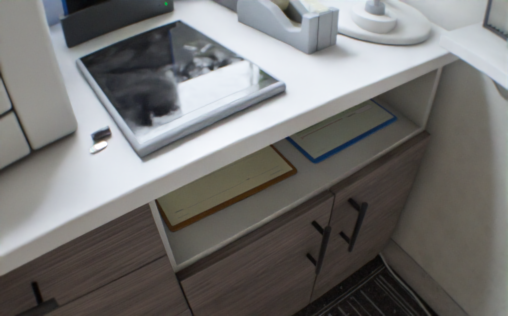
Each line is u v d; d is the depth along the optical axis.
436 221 0.825
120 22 0.558
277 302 0.770
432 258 0.883
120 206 0.324
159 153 0.352
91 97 0.426
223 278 0.567
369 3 0.494
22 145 0.333
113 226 0.368
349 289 1.011
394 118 0.727
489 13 0.455
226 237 0.545
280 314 0.836
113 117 0.380
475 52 0.407
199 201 0.587
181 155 0.350
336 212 0.654
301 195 0.597
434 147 0.747
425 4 0.601
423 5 0.607
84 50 0.521
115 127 0.382
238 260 0.558
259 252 0.580
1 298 0.323
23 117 0.321
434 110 0.706
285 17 0.490
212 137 0.366
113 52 0.480
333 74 0.445
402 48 0.502
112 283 0.421
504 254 0.658
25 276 0.330
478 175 0.664
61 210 0.305
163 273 0.469
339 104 0.420
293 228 0.595
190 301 0.555
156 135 0.352
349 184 0.625
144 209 0.380
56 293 0.373
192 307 0.571
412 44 0.514
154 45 0.485
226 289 0.596
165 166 0.340
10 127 0.313
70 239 0.309
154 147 0.348
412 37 0.502
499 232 0.656
